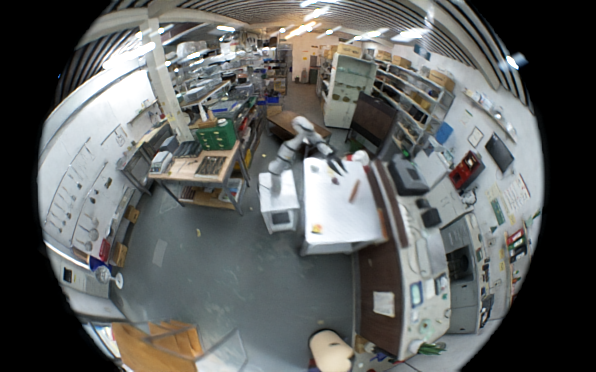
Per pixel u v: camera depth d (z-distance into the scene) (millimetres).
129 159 1356
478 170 808
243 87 1726
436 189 1655
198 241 1597
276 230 1647
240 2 874
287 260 1540
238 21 1804
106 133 914
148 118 1894
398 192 1031
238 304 1164
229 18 1457
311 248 1422
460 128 1220
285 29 3661
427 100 1938
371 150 2852
